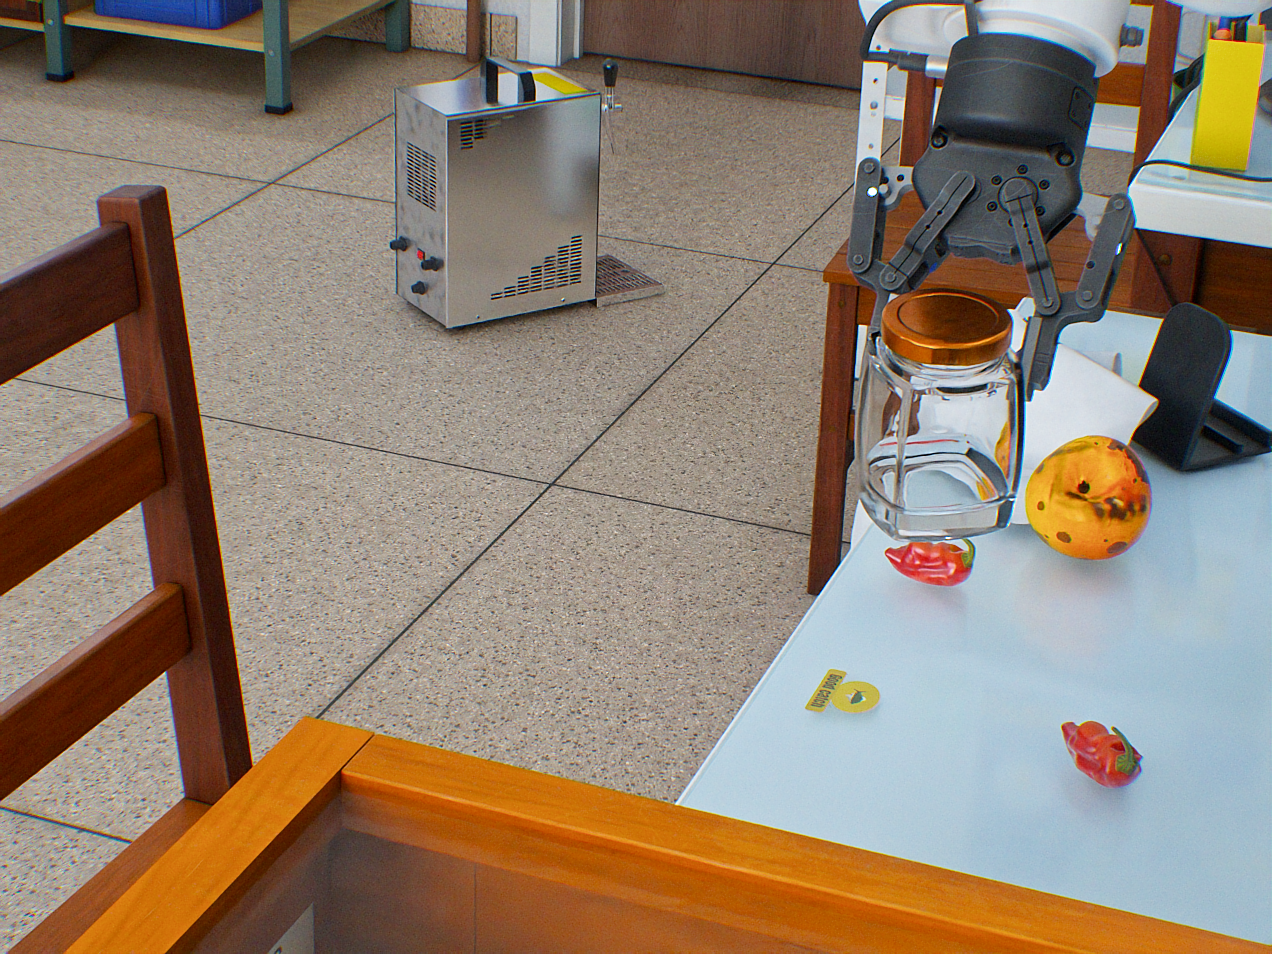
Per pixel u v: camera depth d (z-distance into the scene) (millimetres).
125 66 5194
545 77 3874
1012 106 1135
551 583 3066
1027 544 1520
